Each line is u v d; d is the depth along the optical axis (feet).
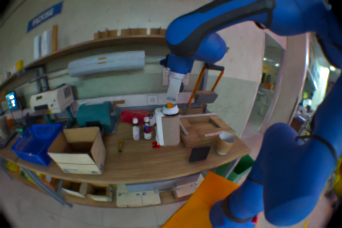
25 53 1.217
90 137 1.652
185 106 2.839
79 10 1.549
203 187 1.319
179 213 0.985
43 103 1.587
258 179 0.571
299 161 0.224
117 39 1.707
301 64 2.916
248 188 0.587
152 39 2.009
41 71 1.915
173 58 1.032
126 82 3.055
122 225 2.161
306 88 15.151
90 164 1.248
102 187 2.721
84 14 1.692
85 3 1.494
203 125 2.735
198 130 2.536
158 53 2.879
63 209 1.803
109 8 1.861
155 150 2.008
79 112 2.030
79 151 1.692
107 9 1.860
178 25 0.562
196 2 2.239
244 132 7.141
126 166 1.618
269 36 3.224
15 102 1.310
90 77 2.678
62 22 1.508
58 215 1.447
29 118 1.653
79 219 1.791
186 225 0.832
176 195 2.841
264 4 0.221
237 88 4.091
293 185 0.184
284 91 4.702
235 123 5.082
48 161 1.175
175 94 1.197
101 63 2.028
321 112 0.184
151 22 2.390
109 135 2.288
